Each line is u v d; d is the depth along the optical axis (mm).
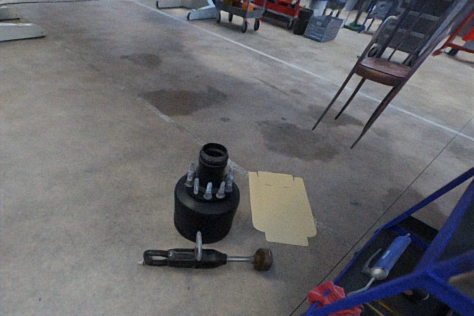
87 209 1140
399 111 2109
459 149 1782
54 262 958
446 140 1851
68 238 1032
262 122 1791
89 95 1829
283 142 1644
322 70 2598
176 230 1106
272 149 1580
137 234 1074
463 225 459
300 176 1428
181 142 1544
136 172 1331
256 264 977
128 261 988
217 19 3425
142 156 1423
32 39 2461
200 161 776
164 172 1350
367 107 2106
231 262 1025
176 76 2182
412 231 1219
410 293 742
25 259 956
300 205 1270
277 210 1233
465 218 472
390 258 776
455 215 452
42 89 1827
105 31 2816
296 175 1431
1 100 1681
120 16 3269
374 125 1907
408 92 2406
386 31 2732
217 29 3264
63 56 2254
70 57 2253
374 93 2317
